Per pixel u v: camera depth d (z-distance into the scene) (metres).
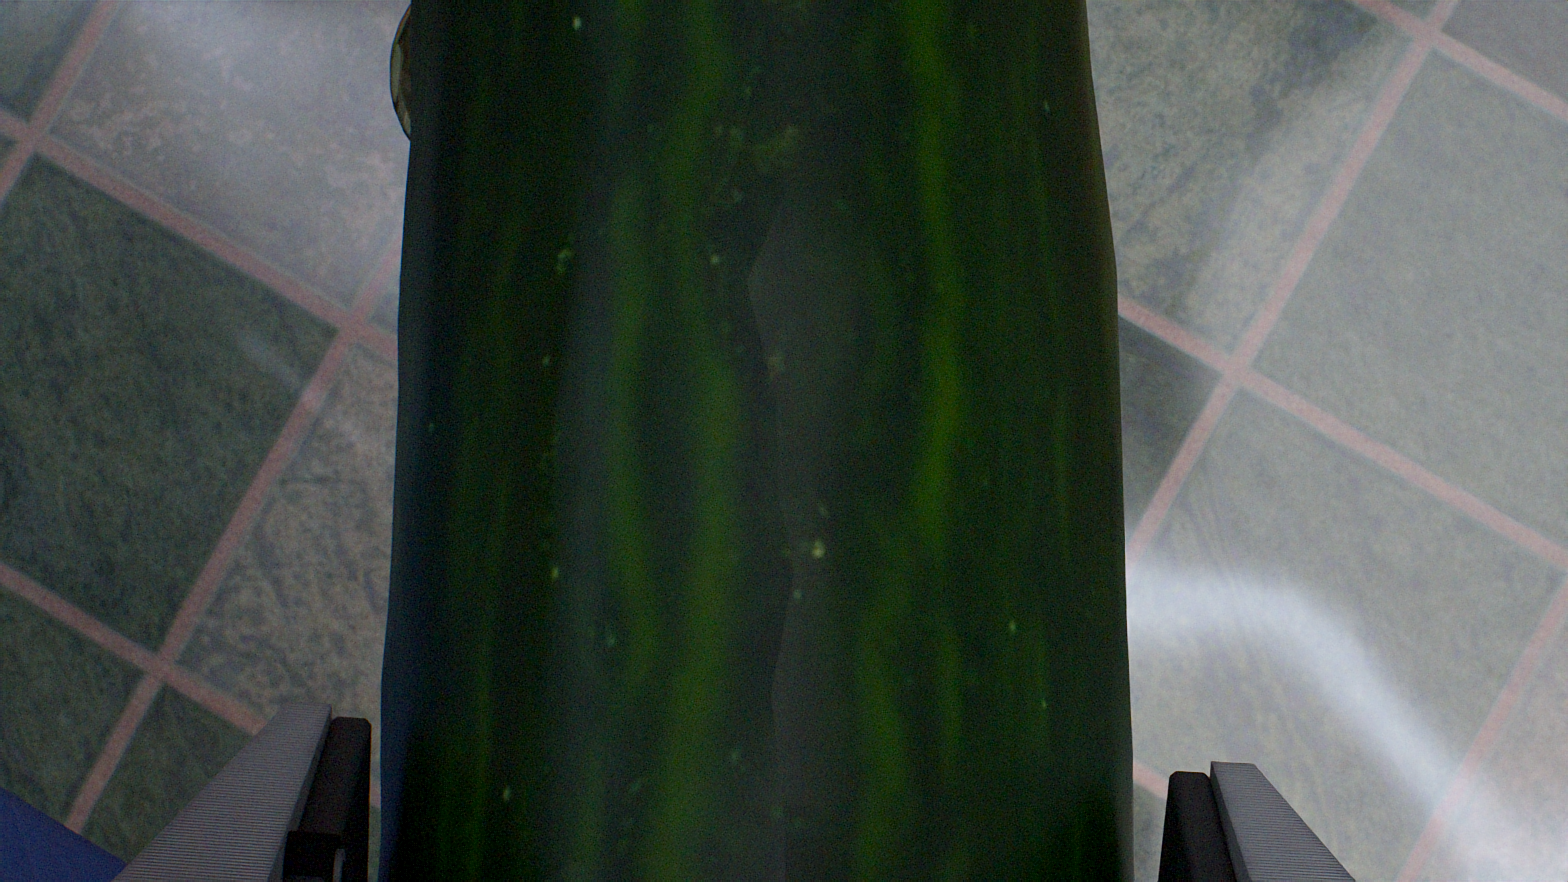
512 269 0.179
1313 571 0.405
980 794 0.173
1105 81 0.405
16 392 0.397
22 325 0.397
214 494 0.398
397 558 0.187
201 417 0.398
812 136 0.175
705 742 0.168
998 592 0.176
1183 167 0.406
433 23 0.191
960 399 0.177
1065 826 0.178
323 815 0.170
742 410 0.172
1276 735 0.404
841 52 0.177
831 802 0.168
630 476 0.172
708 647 0.169
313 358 0.399
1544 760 0.406
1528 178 0.408
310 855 0.164
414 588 0.181
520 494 0.175
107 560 0.397
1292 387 0.405
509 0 0.183
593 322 0.174
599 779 0.168
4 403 0.397
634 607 0.170
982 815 0.172
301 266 0.399
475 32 0.186
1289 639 0.404
